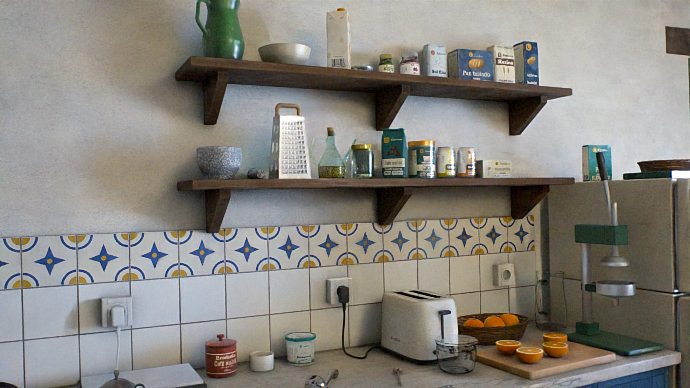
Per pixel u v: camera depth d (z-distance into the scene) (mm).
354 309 2027
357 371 1740
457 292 2216
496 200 2314
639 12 2695
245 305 1861
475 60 2116
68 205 1651
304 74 1737
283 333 1915
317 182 1741
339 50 1831
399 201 1950
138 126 1736
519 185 2179
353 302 2026
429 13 2189
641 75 2694
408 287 2122
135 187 1731
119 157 1712
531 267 2375
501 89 2051
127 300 1676
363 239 2046
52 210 1633
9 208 1587
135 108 1733
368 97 2071
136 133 1734
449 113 2221
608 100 2596
